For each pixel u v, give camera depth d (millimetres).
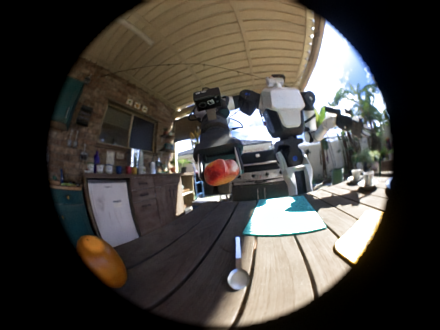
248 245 150
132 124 1562
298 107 439
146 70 1173
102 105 827
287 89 446
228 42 939
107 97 883
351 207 98
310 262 54
